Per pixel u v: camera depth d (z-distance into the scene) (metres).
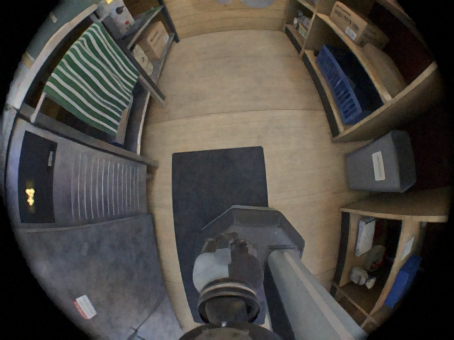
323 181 0.753
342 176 0.743
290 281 0.242
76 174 0.279
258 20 1.015
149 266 0.503
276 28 1.097
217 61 1.038
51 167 0.173
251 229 0.503
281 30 1.115
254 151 0.833
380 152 0.422
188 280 0.673
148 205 0.816
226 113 0.909
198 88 0.981
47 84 0.099
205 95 0.959
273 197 0.766
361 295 0.247
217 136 0.878
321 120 0.842
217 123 0.898
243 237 0.498
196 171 0.836
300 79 0.933
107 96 0.353
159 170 0.863
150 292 0.412
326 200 0.724
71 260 0.135
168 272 0.696
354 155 0.651
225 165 0.829
